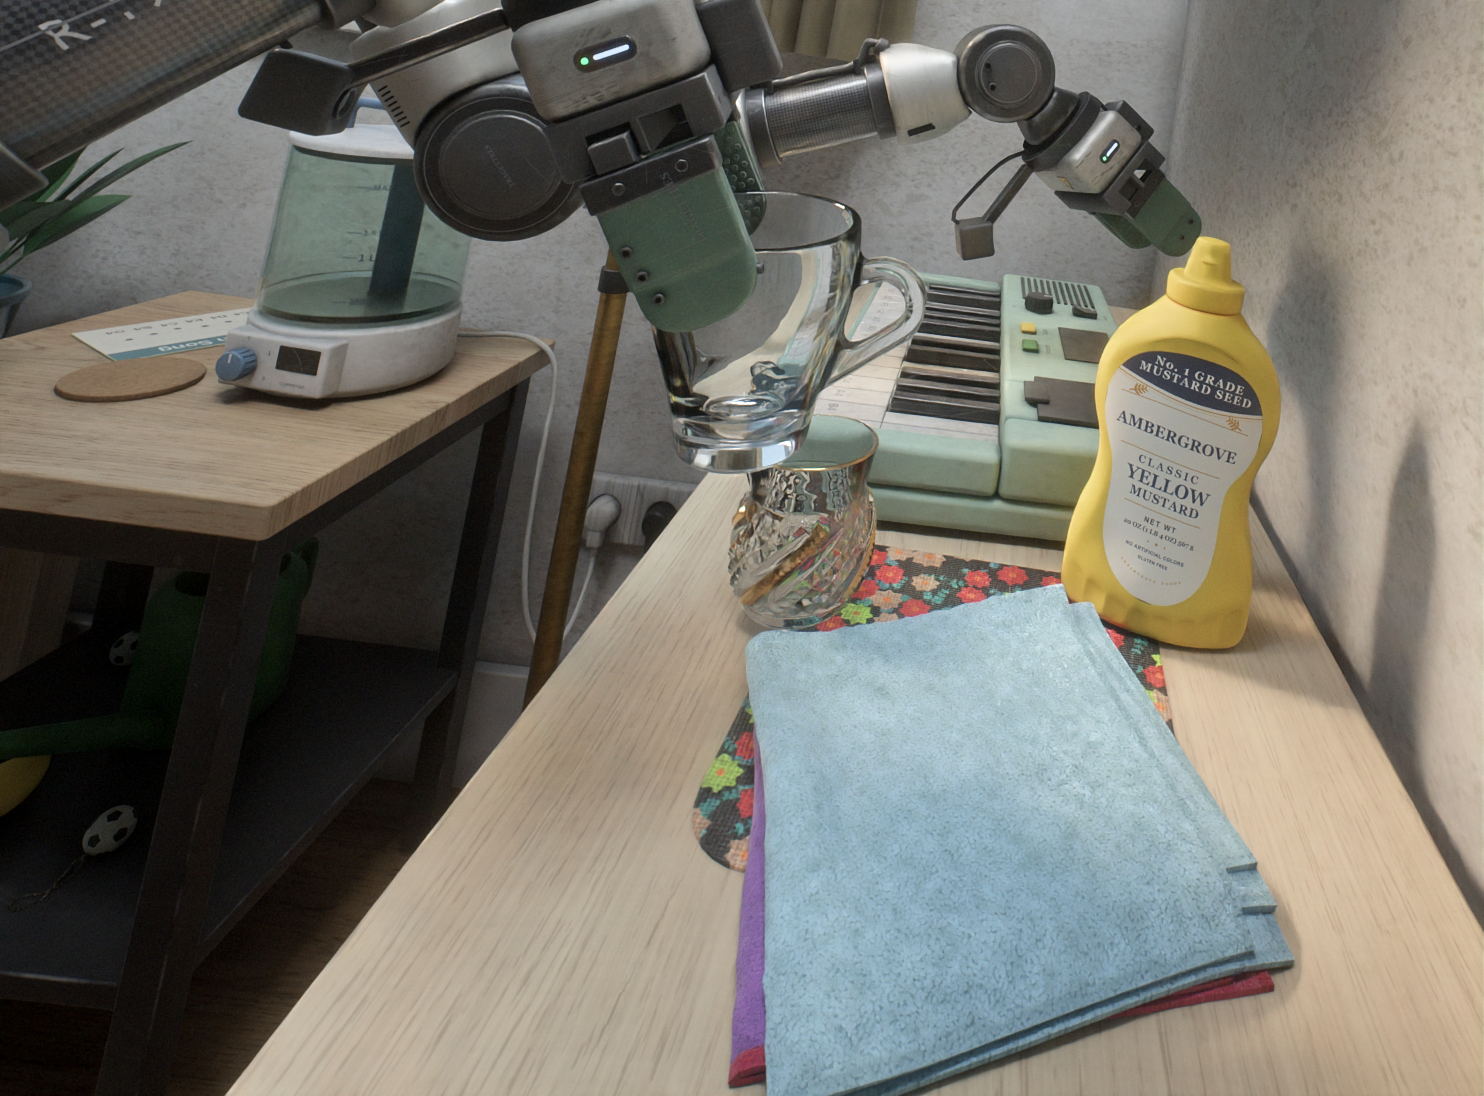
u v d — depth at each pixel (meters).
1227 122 0.863
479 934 0.239
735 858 0.271
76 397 0.737
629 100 0.280
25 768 0.726
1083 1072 0.226
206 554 0.649
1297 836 0.311
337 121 0.291
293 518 0.659
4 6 0.198
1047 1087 0.222
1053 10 1.158
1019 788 0.294
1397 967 0.267
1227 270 0.440
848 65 0.581
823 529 0.382
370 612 1.053
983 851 0.268
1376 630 0.424
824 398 0.543
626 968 0.236
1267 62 0.756
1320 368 0.541
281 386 0.778
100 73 0.208
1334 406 0.512
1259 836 0.308
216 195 1.087
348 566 1.057
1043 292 0.813
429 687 0.926
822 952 0.232
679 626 0.374
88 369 0.783
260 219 1.087
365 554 1.059
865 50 0.583
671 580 0.404
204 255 1.080
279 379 0.778
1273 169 0.694
